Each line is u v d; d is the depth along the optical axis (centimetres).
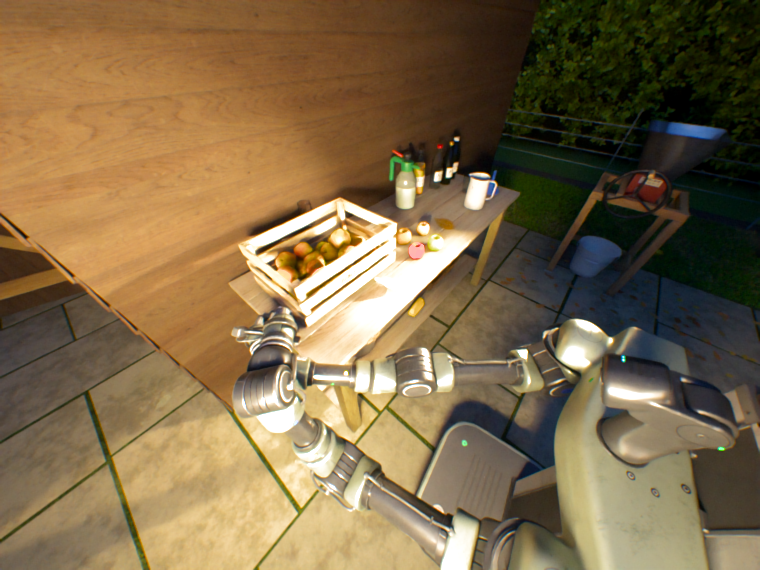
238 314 114.6
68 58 53.2
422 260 111.4
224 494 115.6
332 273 80.5
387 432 134.2
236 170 86.6
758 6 274.5
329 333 83.8
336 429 135.0
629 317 190.9
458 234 126.2
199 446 128.9
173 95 67.5
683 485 35.5
